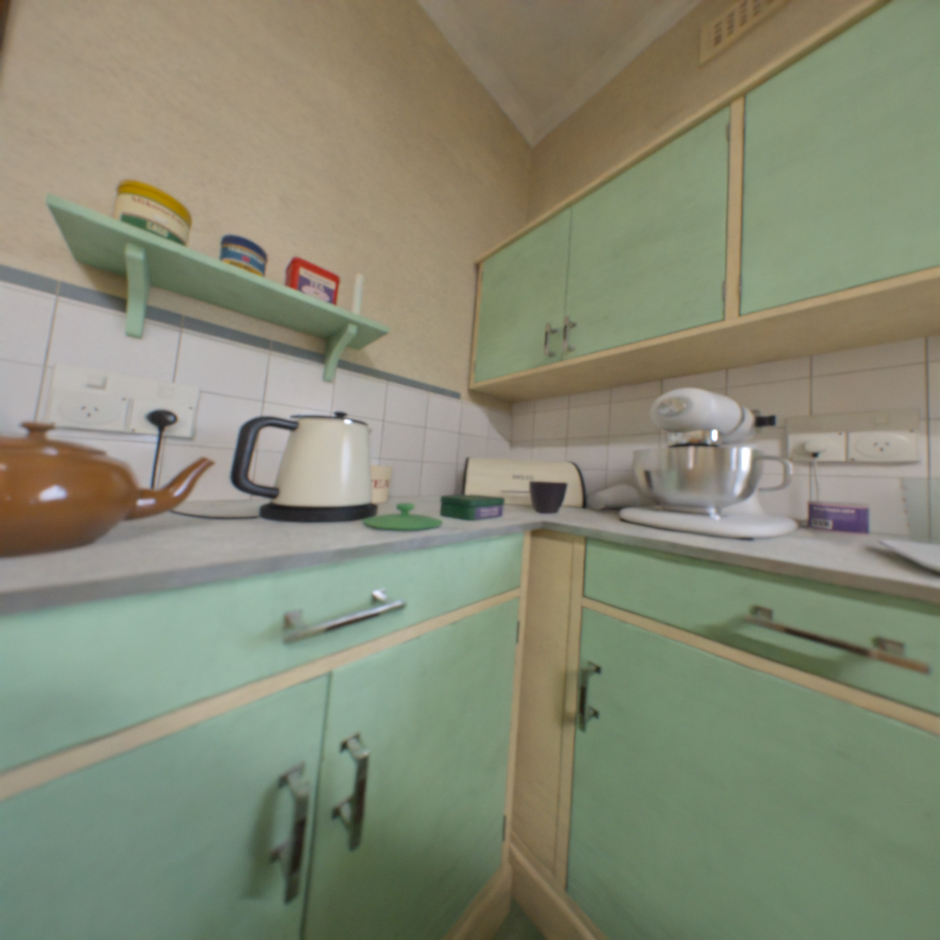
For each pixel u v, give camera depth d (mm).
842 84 523
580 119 1249
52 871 208
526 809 563
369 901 364
